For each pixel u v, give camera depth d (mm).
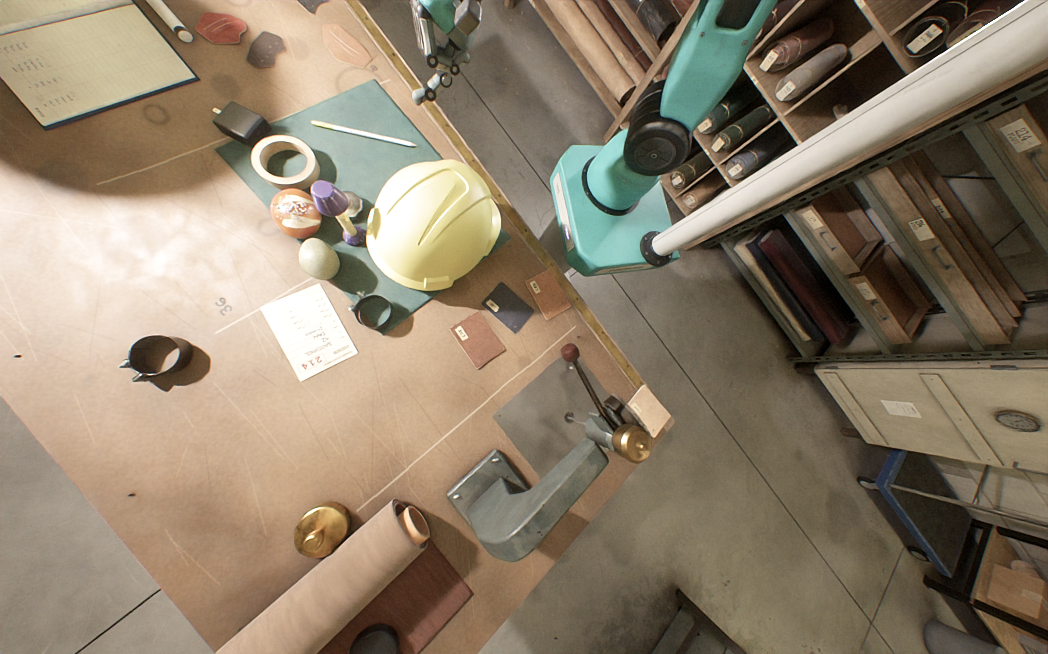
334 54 629
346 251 569
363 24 660
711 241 1905
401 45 1623
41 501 983
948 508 1920
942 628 1865
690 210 1772
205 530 449
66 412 431
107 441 437
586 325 680
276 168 561
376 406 539
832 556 1813
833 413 2021
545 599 1342
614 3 1415
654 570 1500
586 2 1710
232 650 399
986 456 1440
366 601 442
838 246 1457
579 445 465
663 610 1477
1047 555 1888
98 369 448
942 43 911
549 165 1747
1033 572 1869
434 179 466
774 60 1142
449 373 582
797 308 1764
